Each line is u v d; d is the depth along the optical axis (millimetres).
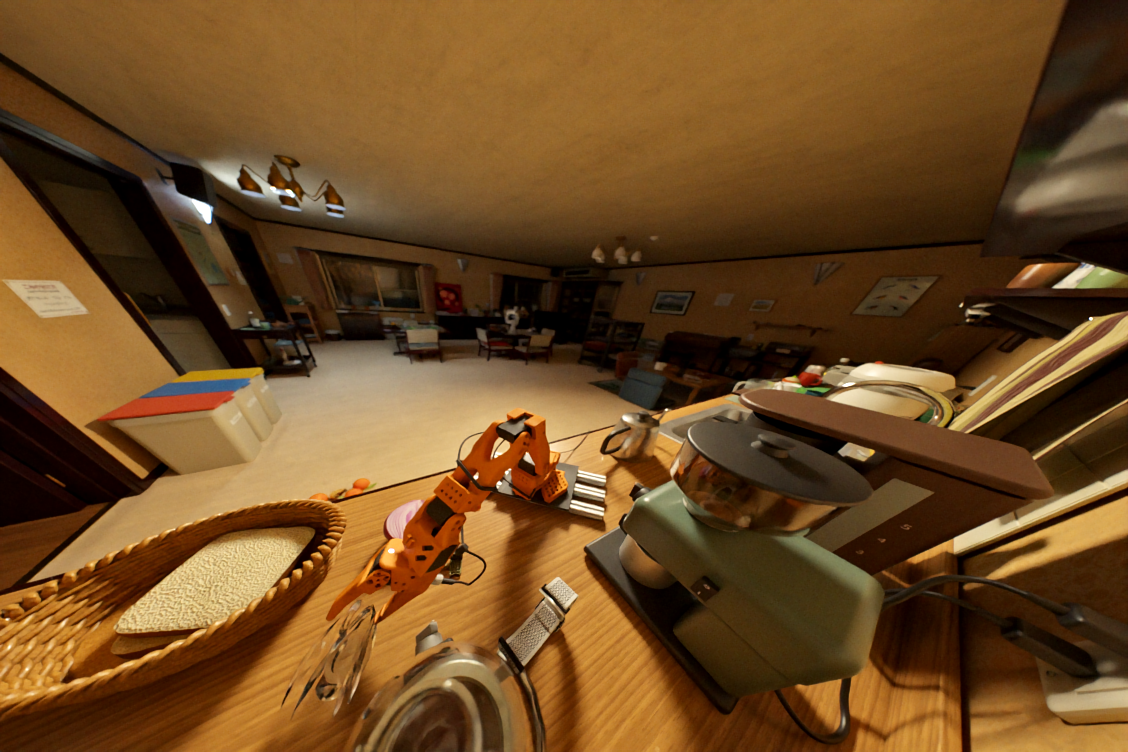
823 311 3326
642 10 767
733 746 217
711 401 1070
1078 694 173
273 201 2917
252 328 2514
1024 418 361
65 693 181
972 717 212
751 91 1013
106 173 1605
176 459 1295
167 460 1279
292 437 1750
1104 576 225
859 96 997
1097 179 142
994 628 257
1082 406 331
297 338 4292
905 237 2484
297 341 3312
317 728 209
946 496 237
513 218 2849
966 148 1231
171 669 221
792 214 2154
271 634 263
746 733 224
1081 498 288
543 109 1194
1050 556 275
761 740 221
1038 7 688
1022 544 312
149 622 238
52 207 1160
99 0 861
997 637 248
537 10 789
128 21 927
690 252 3798
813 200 1877
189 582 271
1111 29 74
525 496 392
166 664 210
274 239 3980
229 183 2461
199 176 2006
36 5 895
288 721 212
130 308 1409
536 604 303
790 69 912
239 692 225
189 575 278
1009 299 588
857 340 3145
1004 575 296
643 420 586
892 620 319
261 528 349
